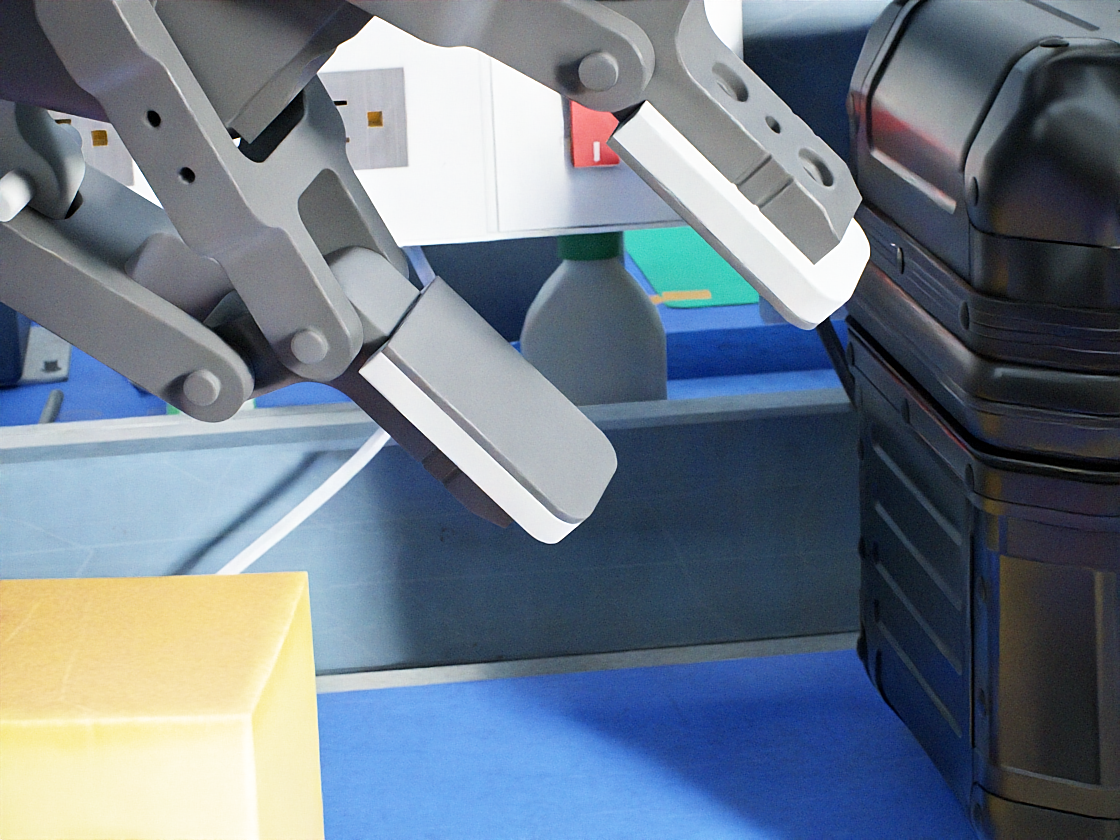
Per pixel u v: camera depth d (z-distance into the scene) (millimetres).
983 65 878
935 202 890
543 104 1060
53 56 427
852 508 1247
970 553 882
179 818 813
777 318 1815
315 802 928
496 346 452
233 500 1214
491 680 1150
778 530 1245
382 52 1048
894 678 997
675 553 1242
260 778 819
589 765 1063
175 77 417
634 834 1003
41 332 1885
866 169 975
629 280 1343
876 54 975
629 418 1229
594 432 456
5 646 865
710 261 2006
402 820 1022
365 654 1237
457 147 1059
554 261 1788
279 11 414
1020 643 864
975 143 851
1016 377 839
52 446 1224
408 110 1054
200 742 809
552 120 1062
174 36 420
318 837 935
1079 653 853
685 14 404
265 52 417
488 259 1783
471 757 1075
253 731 811
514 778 1055
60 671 842
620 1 403
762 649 1176
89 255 445
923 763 1051
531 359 1345
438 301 449
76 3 412
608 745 1081
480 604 1237
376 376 437
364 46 1047
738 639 1257
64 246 444
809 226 411
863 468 1017
